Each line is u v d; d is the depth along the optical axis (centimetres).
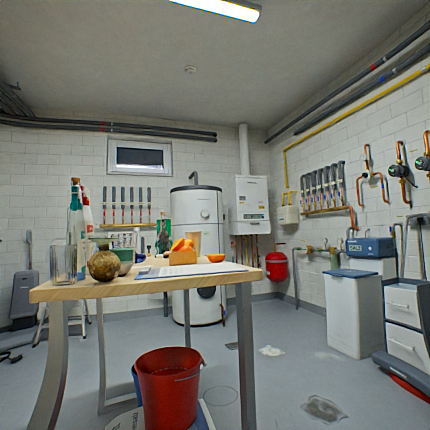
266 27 190.2
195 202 277.3
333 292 200.5
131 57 216.8
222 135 368.0
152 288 64.9
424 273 179.1
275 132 375.0
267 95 293.4
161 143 348.3
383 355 159.6
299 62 234.8
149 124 333.3
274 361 186.0
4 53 213.0
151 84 261.1
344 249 254.3
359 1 173.0
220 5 159.8
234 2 162.2
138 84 259.4
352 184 244.9
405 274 192.8
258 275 75.5
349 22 187.0
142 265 103.8
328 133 274.2
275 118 353.9
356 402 134.4
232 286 347.8
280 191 362.6
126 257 76.2
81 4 167.2
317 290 291.8
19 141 278.4
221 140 366.6
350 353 181.3
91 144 305.9
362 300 181.4
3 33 196.5
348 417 125.2
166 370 118.6
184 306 157.9
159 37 195.6
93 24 179.5
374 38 204.1
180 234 277.9
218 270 76.2
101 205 302.7
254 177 337.6
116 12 170.6
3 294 259.1
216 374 171.1
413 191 187.4
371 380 152.1
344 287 189.8
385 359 155.4
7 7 179.2
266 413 128.0
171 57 221.3
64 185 290.7
